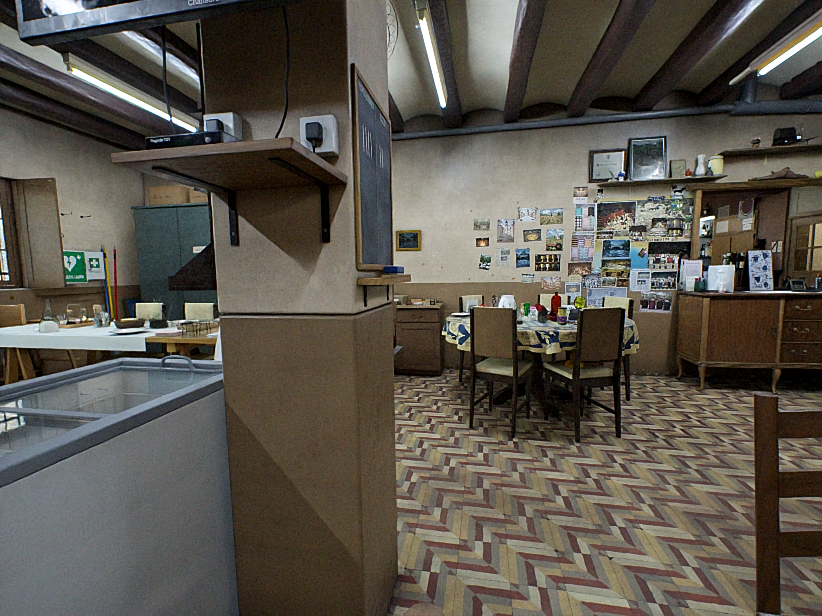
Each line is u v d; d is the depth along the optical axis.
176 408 0.919
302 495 1.019
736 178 3.726
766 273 3.666
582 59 3.122
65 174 4.098
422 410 3.126
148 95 3.278
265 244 0.965
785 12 2.578
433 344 4.063
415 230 4.361
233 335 1.010
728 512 1.761
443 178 4.269
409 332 4.102
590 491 1.945
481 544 1.579
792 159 3.622
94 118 4.010
